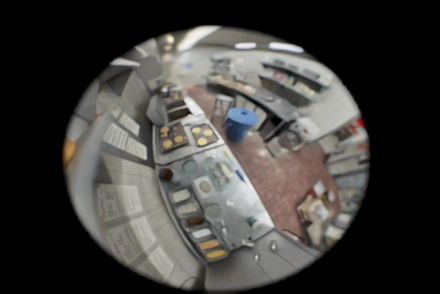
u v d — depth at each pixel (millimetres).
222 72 2135
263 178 1485
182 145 705
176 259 218
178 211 427
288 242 237
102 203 131
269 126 1492
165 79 2532
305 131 841
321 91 462
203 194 557
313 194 1178
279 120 1538
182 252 301
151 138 796
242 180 609
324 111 628
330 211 791
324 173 1501
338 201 1025
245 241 360
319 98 577
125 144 381
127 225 174
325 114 638
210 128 826
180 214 419
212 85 2961
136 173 415
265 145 1823
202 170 638
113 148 277
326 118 656
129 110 453
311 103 758
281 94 1177
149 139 743
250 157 1673
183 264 211
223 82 1781
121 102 342
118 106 316
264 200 1298
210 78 2103
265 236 395
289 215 1122
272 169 1565
